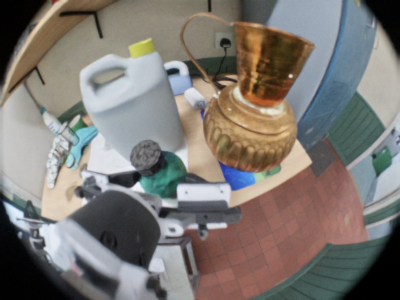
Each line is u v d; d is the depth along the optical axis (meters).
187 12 0.333
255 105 0.192
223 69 0.628
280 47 0.093
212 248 0.780
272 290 0.365
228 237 0.835
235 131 0.194
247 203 1.013
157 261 0.404
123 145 0.200
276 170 0.287
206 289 0.502
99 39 0.274
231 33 0.431
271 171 0.287
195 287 0.364
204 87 0.538
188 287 0.311
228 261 0.689
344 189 0.843
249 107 0.194
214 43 0.482
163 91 0.189
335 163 1.110
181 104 0.467
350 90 0.276
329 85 0.208
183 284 0.324
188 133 0.377
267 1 0.201
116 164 0.316
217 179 0.288
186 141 0.358
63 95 0.343
